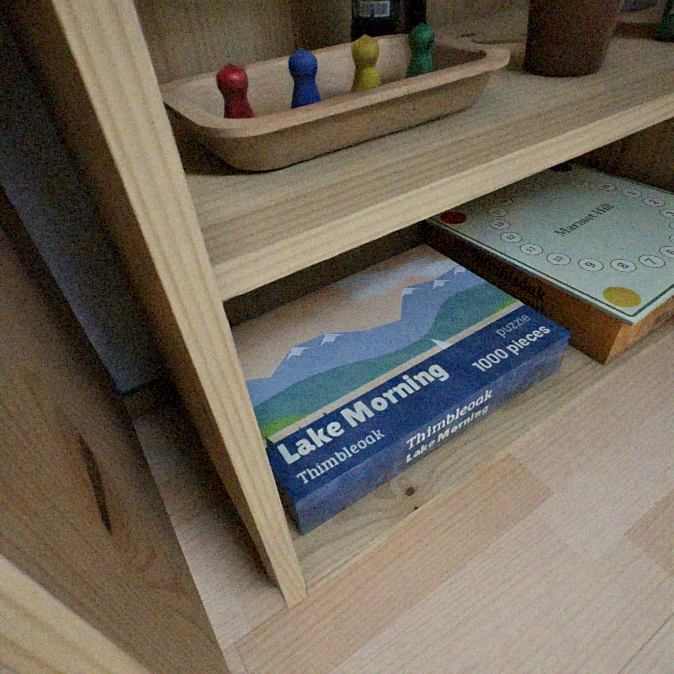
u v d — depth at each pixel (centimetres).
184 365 23.4
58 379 22.9
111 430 32.6
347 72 33.1
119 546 19.0
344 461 38.5
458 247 63.1
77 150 25.5
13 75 37.0
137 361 57.4
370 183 22.7
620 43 39.9
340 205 21.2
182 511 50.6
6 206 34.2
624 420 55.2
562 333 47.9
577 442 53.4
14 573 9.6
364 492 41.3
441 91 26.6
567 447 53.0
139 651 15.0
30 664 11.5
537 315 50.2
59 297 39.8
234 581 44.8
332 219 20.3
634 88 30.6
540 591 42.2
